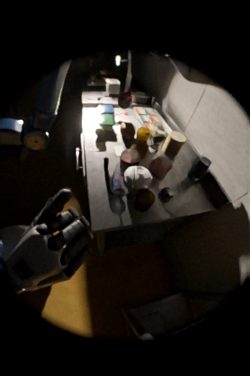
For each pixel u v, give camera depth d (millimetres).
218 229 708
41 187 1517
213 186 644
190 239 959
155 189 637
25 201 1390
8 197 1380
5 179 1500
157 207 582
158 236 1169
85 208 1454
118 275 1142
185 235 1015
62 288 1017
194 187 682
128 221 527
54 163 1747
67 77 4079
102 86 1307
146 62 1192
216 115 619
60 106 2679
